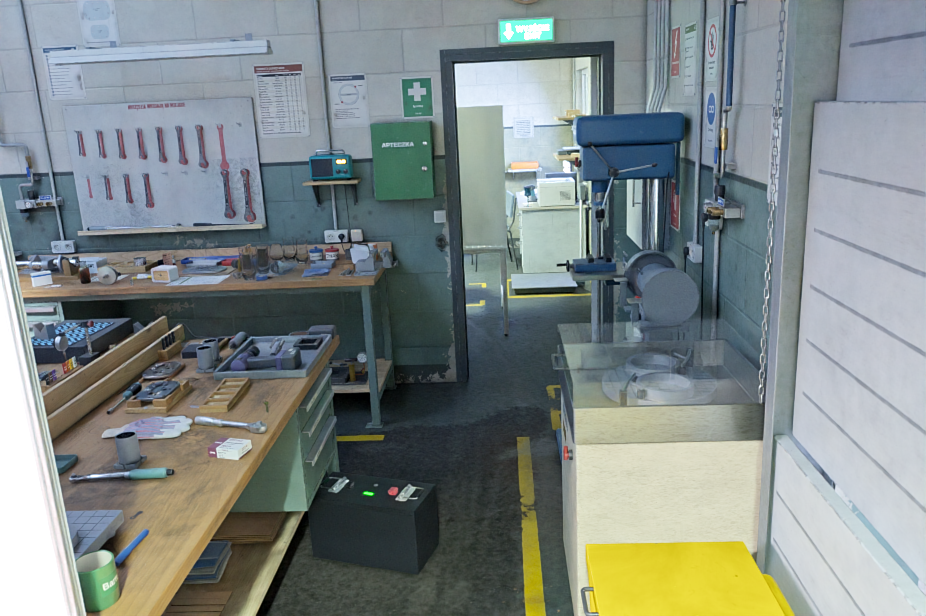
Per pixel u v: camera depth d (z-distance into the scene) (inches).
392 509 118.96
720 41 117.50
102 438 93.35
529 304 276.22
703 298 135.45
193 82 186.24
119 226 193.91
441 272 195.69
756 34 103.16
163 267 171.78
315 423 116.05
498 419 177.89
